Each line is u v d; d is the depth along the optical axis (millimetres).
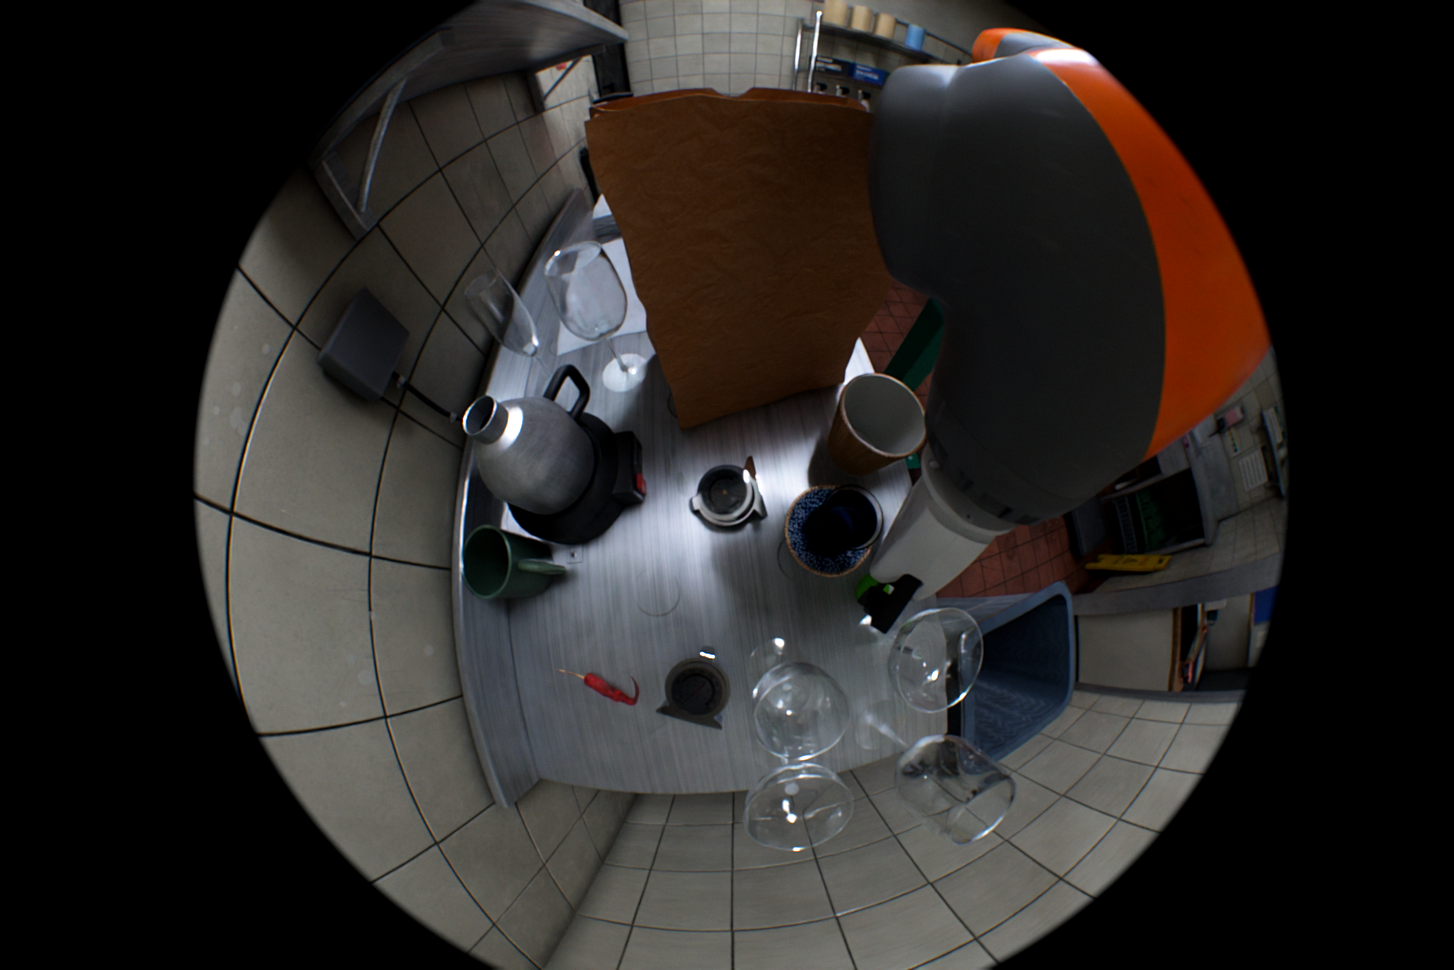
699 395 357
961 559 142
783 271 215
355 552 132
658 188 124
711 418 408
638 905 165
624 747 280
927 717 292
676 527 370
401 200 113
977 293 64
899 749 279
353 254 85
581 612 333
